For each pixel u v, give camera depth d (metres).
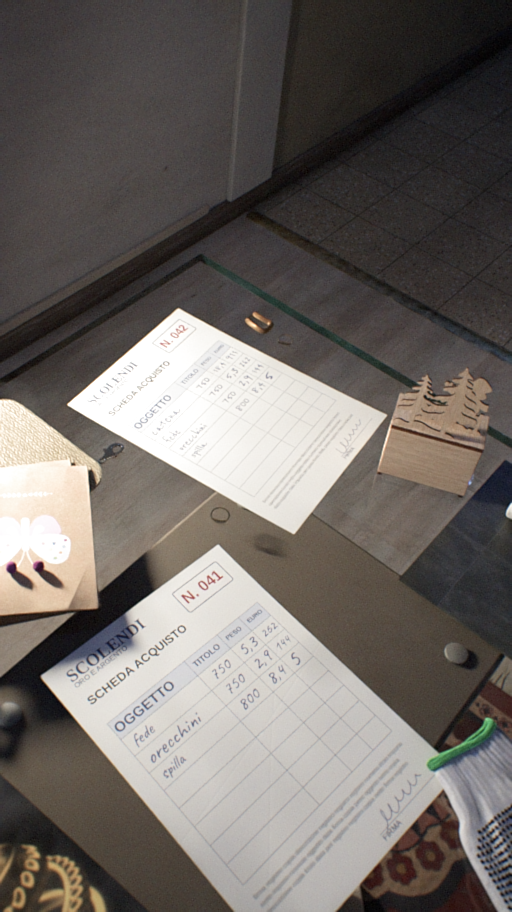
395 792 0.741
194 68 2.129
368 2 2.568
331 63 2.581
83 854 0.686
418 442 0.916
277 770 0.746
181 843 0.703
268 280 2.414
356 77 2.730
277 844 0.708
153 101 2.076
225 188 2.489
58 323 2.207
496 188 2.804
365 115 2.888
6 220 1.912
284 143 2.606
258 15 2.182
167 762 0.743
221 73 2.217
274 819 0.720
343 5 2.478
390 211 2.678
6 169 1.840
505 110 3.134
